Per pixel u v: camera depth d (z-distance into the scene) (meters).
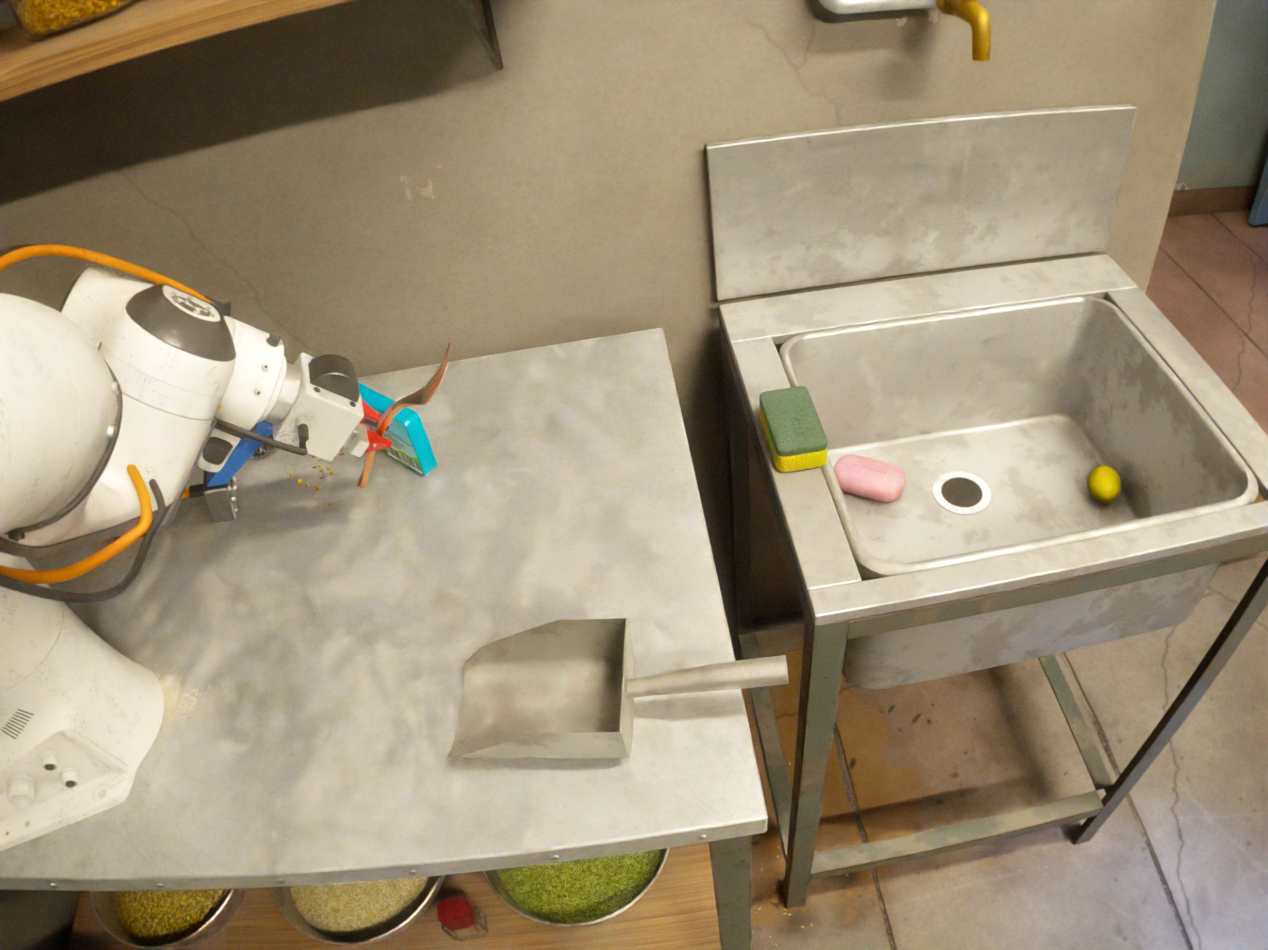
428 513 0.854
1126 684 1.445
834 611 0.690
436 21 0.778
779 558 1.404
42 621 0.590
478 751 0.624
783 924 1.243
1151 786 1.299
